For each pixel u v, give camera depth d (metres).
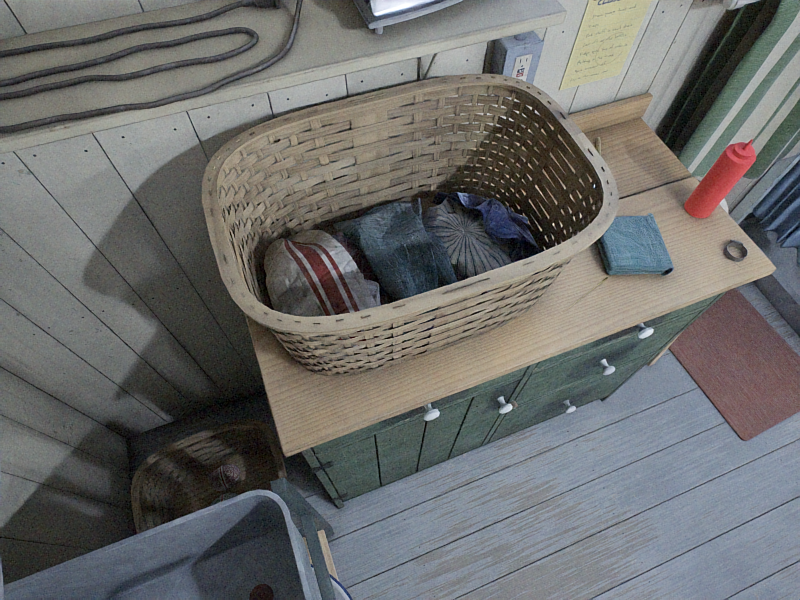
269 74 0.600
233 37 0.634
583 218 0.836
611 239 1.000
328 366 0.818
